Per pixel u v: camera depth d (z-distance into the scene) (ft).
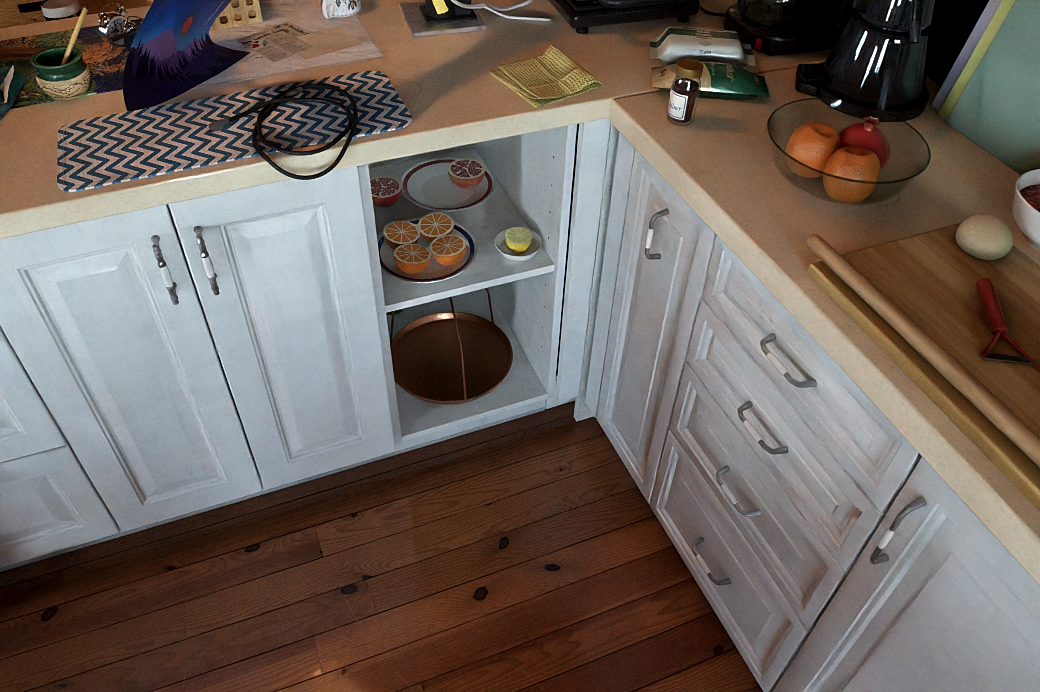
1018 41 3.997
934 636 3.218
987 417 2.784
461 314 6.889
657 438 5.266
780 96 4.579
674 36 4.719
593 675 5.151
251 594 5.480
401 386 6.264
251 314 4.655
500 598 5.517
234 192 4.067
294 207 4.263
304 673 5.104
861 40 4.275
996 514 2.661
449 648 5.254
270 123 4.190
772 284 3.532
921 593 3.233
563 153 4.847
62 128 4.120
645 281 4.857
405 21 5.159
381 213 5.825
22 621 5.273
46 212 3.679
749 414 4.190
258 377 4.969
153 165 3.888
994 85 4.138
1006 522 2.629
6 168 3.869
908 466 3.124
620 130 4.487
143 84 4.277
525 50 4.899
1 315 4.005
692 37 4.716
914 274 3.362
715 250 4.039
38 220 3.689
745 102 4.513
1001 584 2.856
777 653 4.478
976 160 4.158
